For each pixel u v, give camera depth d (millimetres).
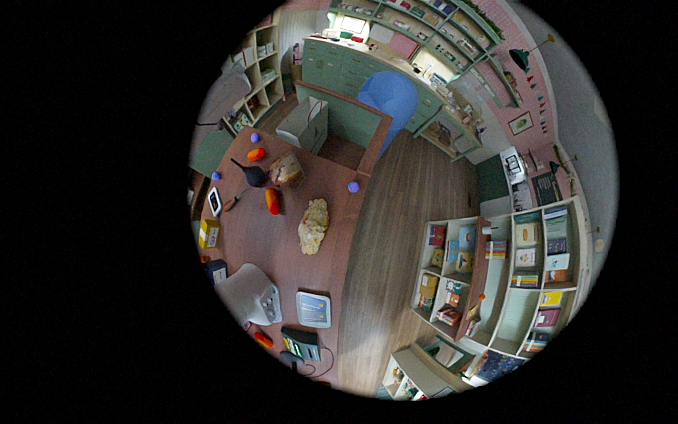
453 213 1987
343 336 512
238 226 114
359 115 544
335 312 195
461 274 982
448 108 1380
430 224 1512
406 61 1182
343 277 264
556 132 1075
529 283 338
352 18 482
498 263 743
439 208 1833
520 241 621
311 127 391
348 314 702
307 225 214
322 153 624
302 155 303
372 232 1209
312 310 158
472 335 373
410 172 1736
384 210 1362
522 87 905
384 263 1151
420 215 1604
